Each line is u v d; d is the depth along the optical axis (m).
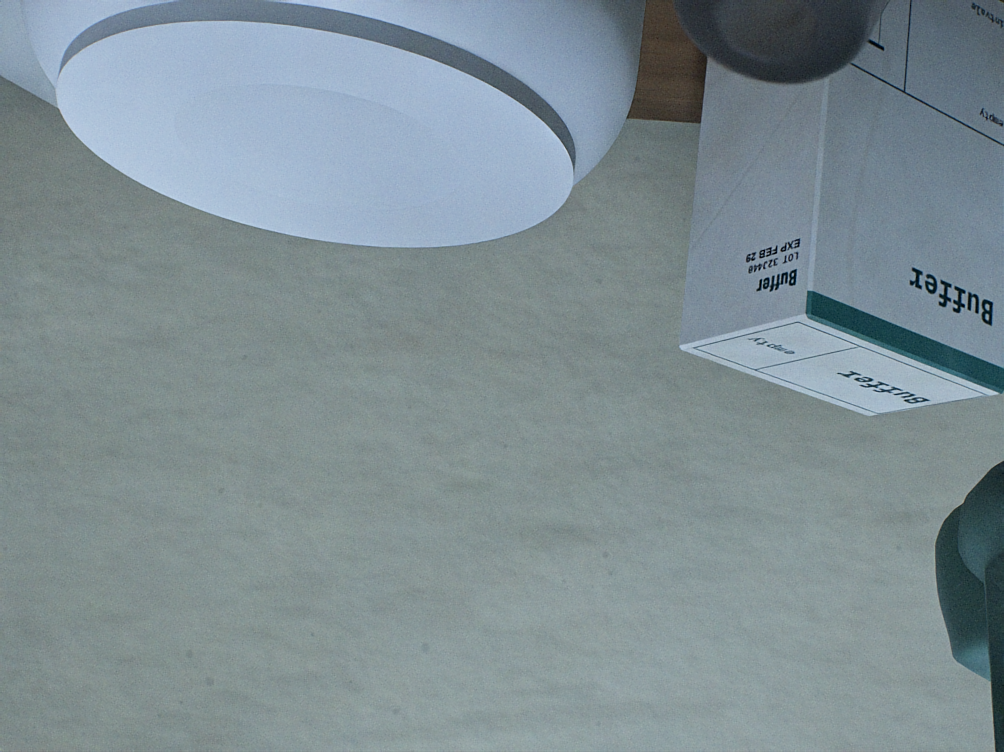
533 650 0.323
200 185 0.135
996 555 0.109
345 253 0.351
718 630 0.321
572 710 0.319
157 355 0.347
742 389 0.335
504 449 0.336
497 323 0.344
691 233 0.263
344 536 0.333
